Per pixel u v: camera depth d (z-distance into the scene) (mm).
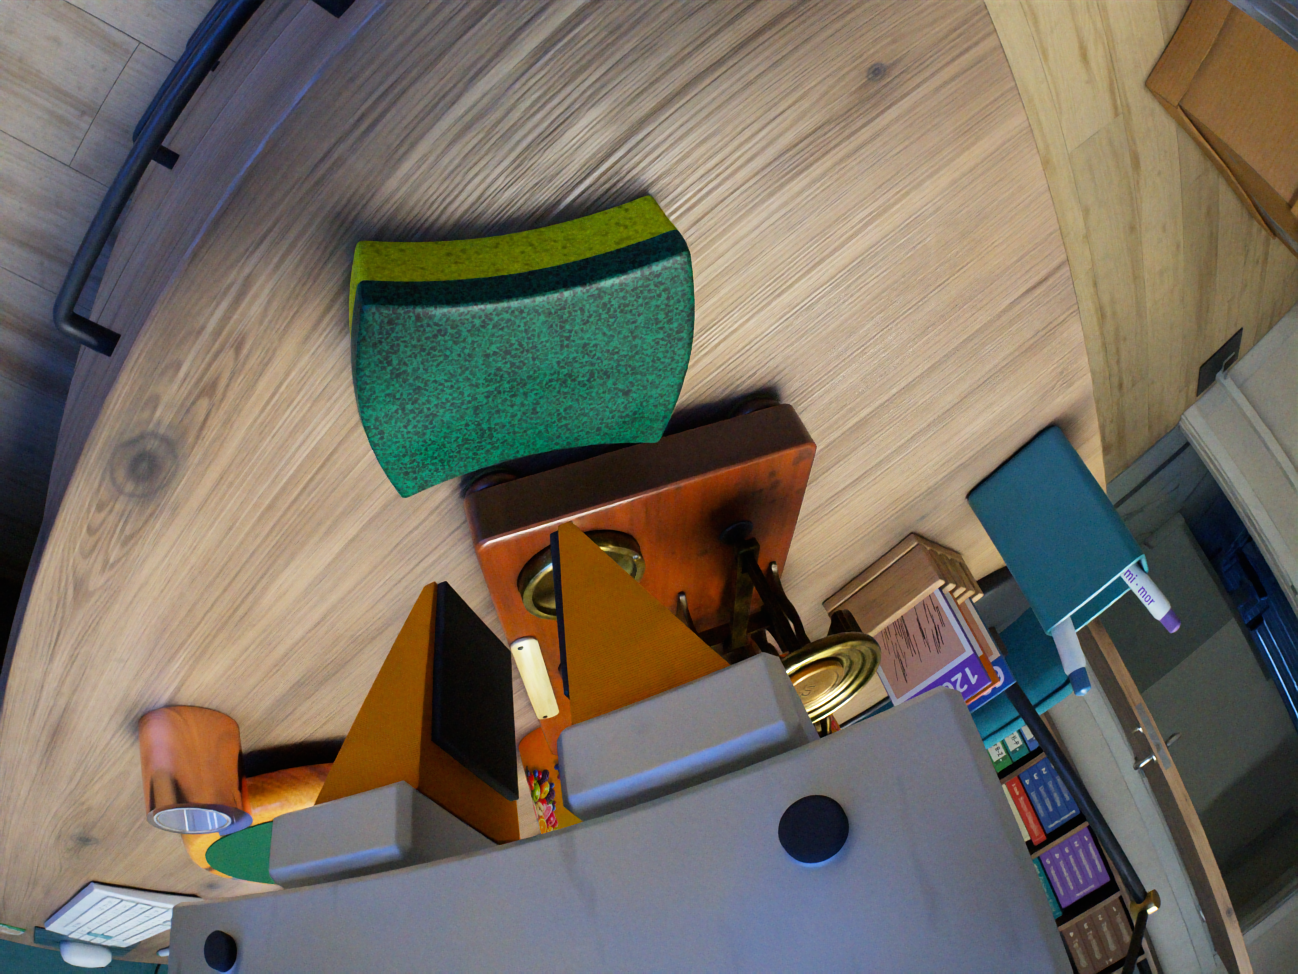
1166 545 3942
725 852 62
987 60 185
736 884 60
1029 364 331
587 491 249
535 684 330
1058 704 2667
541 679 328
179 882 528
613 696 94
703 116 178
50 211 667
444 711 108
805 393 286
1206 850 1434
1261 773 3083
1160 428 2635
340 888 74
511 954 62
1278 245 1858
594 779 81
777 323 250
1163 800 1961
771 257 226
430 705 108
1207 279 1842
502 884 68
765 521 292
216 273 159
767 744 77
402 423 188
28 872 426
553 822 424
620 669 96
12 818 336
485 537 239
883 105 190
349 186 158
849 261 238
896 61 179
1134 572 381
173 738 288
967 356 306
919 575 418
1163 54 1060
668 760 79
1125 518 3413
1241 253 1799
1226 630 3531
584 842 68
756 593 340
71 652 240
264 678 307
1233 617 3521
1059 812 2281
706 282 225
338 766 104
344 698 346
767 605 274
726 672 84
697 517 272
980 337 298
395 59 138
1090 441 435
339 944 68
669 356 205
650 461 256
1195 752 3435
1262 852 2881
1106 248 1538
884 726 65
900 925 51
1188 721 3531
